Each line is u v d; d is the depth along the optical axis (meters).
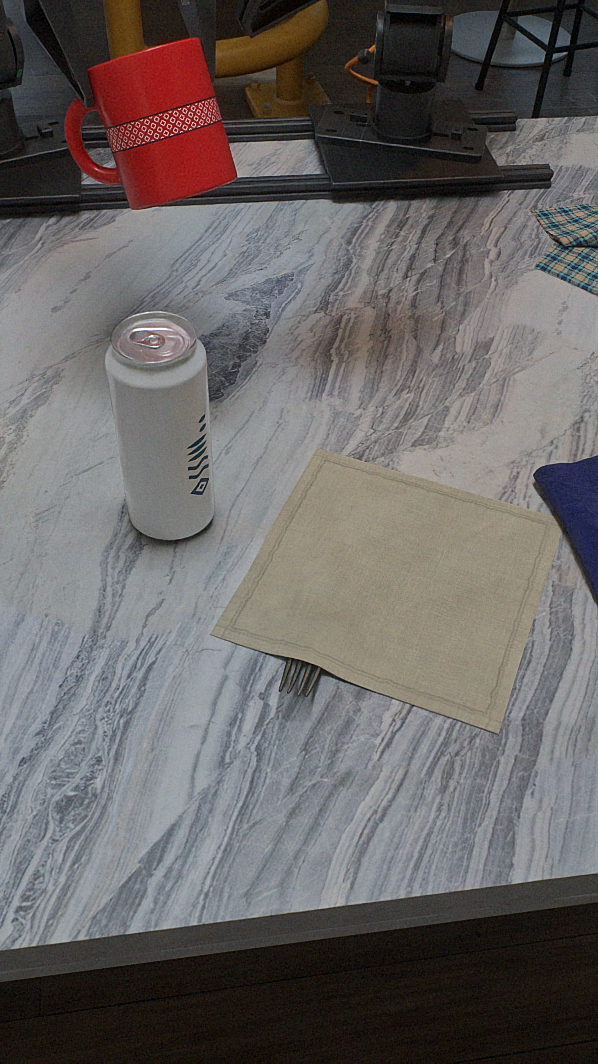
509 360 0.895
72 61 0.650
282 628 0.678
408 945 1.285
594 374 0.885
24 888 0.556
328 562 0.712
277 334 0.912
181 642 0.674
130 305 0.937
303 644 0.667
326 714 0.638
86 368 0.871
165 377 0.621
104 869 0.565
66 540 0.734
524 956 1.279
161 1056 1.188
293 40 2.308
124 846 0.574
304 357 0.890
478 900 0.577
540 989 1.252
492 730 0.632
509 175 1.091
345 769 0.612
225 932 0.559
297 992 1.242
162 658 0.664
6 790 0.596
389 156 1.096
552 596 0.710
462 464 0.801
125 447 0.671
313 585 0.694
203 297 0.949
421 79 1.056
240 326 0.919
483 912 0.621
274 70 3.101
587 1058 1.199
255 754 0.617
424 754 0.620
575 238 1.019
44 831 0.579
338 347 0.901
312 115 1.159
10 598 0.695
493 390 0.866
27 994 1.232
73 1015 1.217
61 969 0.592
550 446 0.818
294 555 0.726
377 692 0.649
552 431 0.831
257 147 1.158
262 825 0.585
